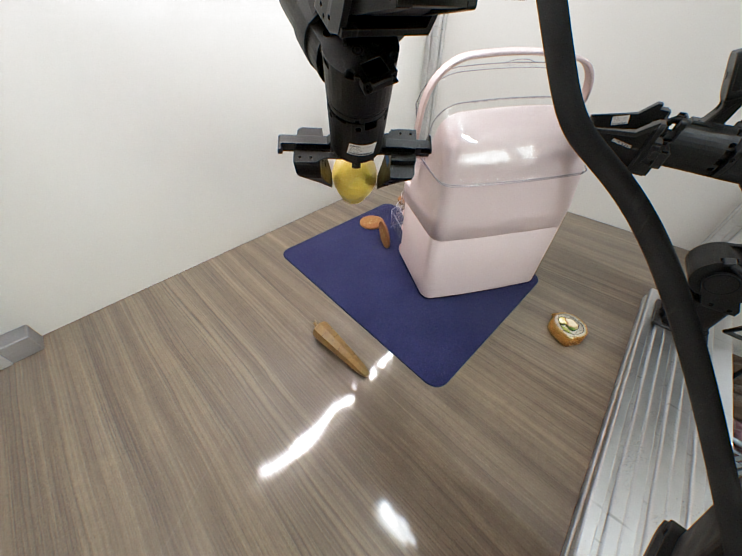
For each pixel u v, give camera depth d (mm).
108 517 310
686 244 667
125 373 437
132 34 402
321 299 553
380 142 285
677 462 322
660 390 385
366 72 205
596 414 390
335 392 414
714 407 90
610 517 286
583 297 556
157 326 505
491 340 481
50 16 347
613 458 325
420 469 343
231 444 363
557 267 624
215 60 485
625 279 595
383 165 360
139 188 492
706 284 391
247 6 482
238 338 485
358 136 256
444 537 297
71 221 448
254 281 592
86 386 421
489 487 329
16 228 409
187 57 457
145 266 557
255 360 454
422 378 427
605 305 540
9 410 395
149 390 417
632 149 354
